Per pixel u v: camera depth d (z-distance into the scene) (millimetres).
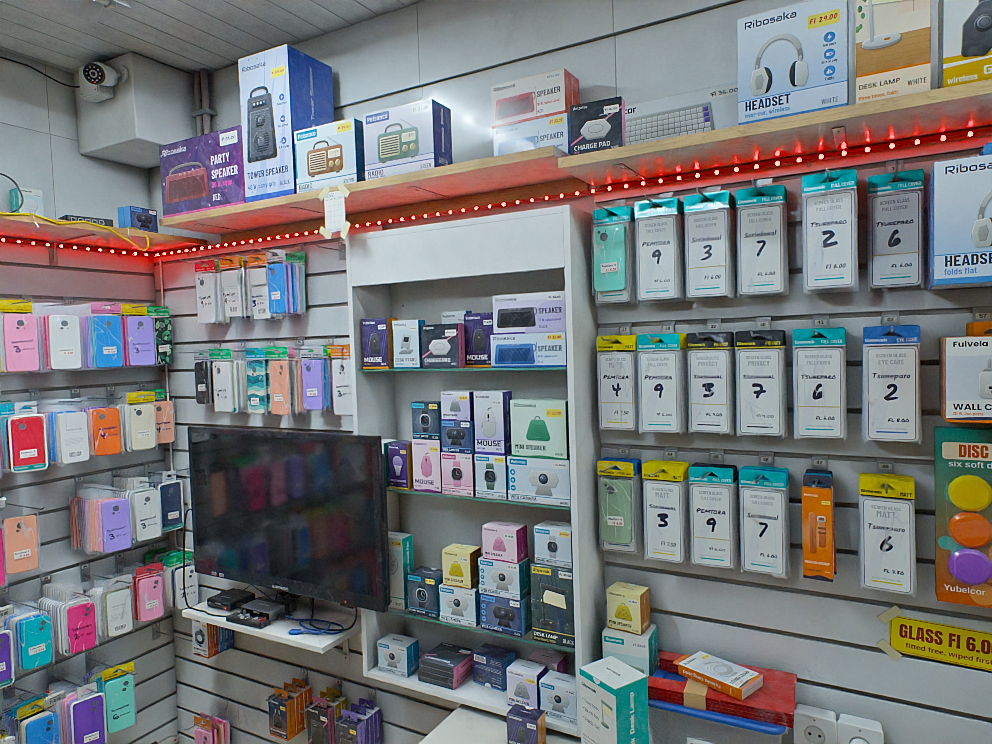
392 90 1934
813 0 1216
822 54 1213
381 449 1772
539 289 1747
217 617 2134
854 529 1409
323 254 2097
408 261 1740
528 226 1565
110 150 2262
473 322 1721
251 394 2187
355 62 1994
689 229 1460
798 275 1434
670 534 1526
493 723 1676
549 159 1493
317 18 1949
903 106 1141
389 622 1974
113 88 2180
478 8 1781
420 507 1978
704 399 1482
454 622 1751
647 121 1505
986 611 1306
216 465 2079
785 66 1244
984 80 1086
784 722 1317
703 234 1445
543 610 1622
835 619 1437
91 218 2068
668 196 1558
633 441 1634
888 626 1389
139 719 2460
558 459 1580
